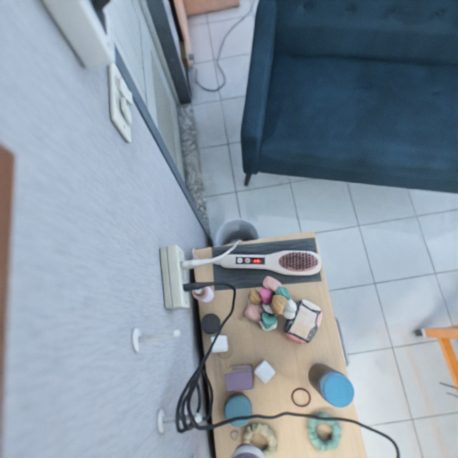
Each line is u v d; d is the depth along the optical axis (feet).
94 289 1.191
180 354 2.318
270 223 5.830
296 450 2.686
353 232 5.689
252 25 7.095
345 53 4.898
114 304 1.343
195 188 6.097
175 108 6.450
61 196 1.069
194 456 2.170
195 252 3.205
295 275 3.068
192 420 1.611
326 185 5.962
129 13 3.892
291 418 2.753
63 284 0.997
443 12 4.246
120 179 1.666
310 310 2.836
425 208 5.726
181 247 3.028
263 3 4.388
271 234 5.773
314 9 4.438
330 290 5.442
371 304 5.339
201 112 6.564
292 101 4.773
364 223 5.721
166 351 1.982
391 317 5.264
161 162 2.757
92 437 1.017
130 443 1.278
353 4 4.314
